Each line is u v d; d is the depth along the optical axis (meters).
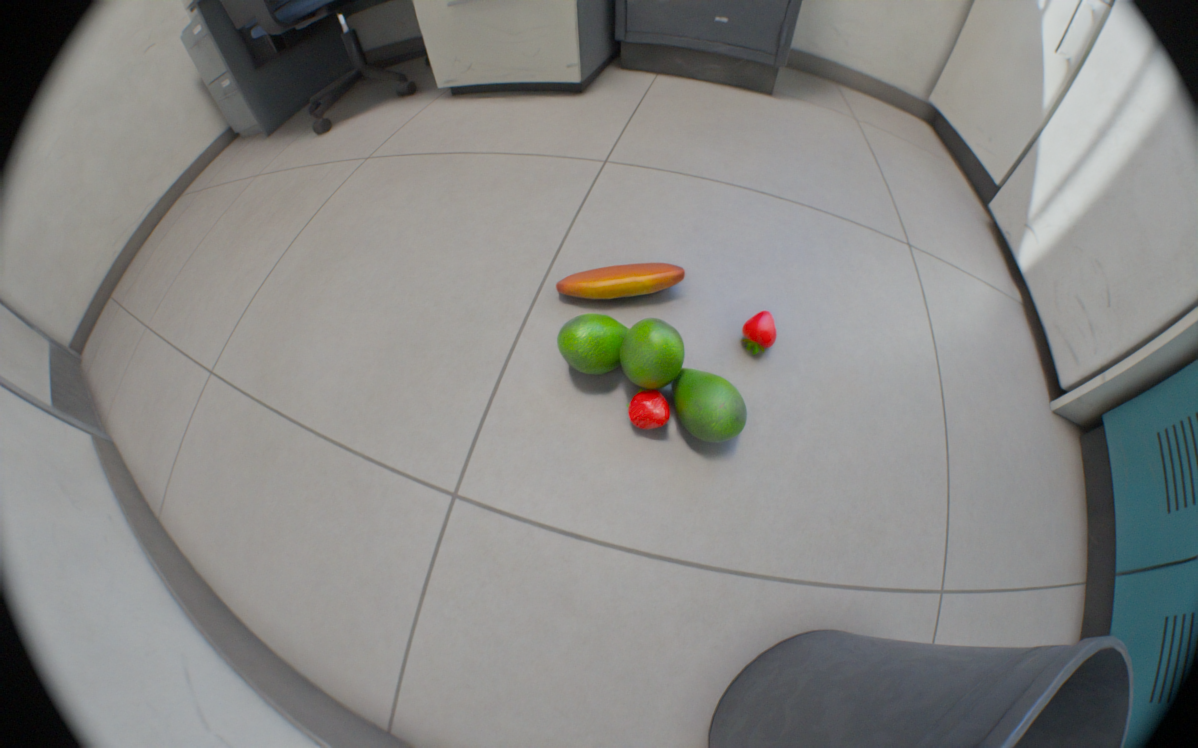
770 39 0.616
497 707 0.269
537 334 0.444
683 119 0.681
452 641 0.298
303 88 0.925
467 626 0.306
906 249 0.527
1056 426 0.375
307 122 0.871
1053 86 0.248
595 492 0.366
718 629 0.306
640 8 0.628
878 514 0.346
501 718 0.264
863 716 0.120
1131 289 0.191
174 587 0.215
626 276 0.432
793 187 0.581
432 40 0.599
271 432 0.387
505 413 0.402
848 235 0.531
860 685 0.150
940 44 0.584
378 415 0.400
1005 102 0.423
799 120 0.719
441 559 0.334
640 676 0.287
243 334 0.460
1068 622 0.223
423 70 0.949
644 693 0.279
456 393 0.412
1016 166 0.458
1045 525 0.306
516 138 0.648
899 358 0.431
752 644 0.297
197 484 0.344
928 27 0.557
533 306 0.462
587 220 0.529
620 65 0.847
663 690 0.280
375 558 0.329
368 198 0.588
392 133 0.712
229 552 0.309
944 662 0.120
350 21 0.908
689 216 0.534
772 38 0.612
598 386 0.415
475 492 0.365
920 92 0.782
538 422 0.398
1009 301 0.493
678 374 0.384
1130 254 0.182
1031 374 0.420
